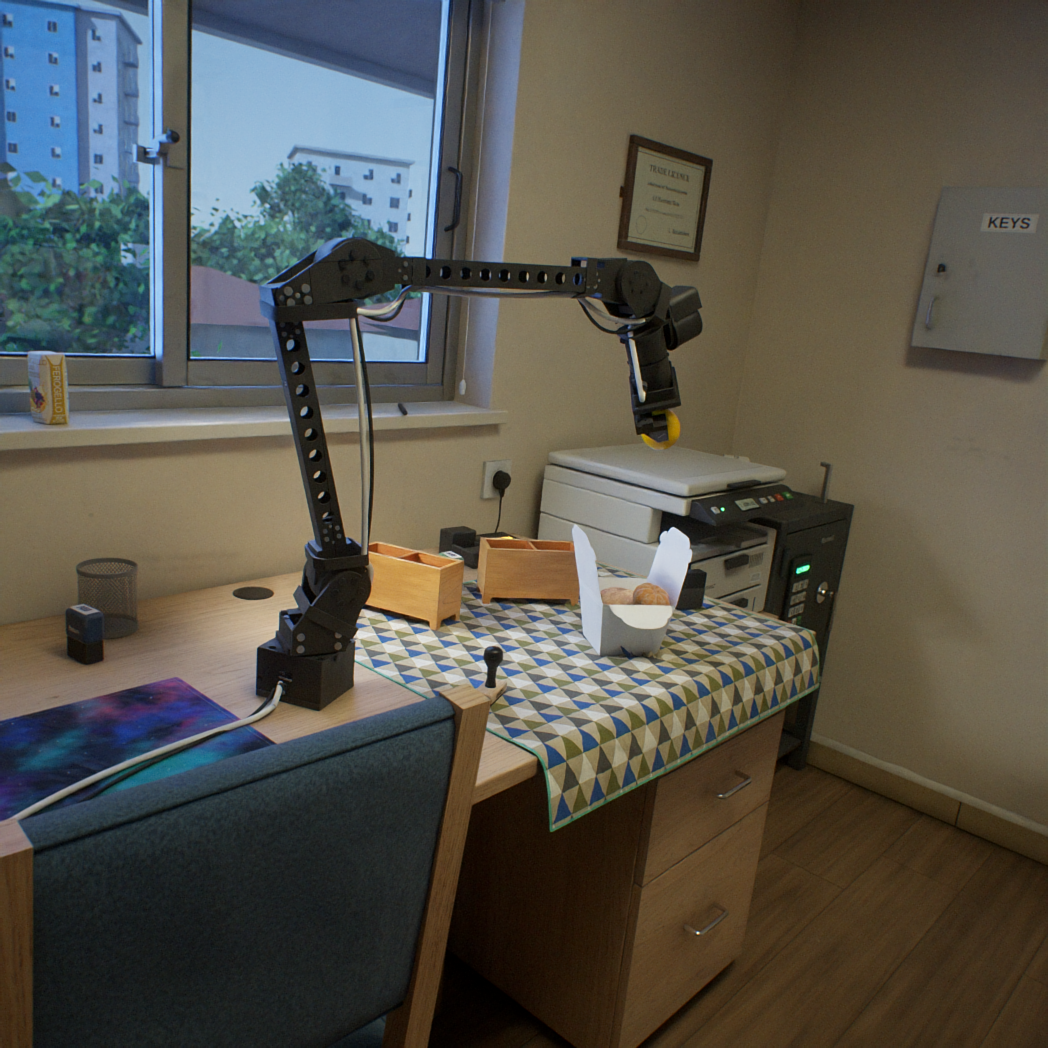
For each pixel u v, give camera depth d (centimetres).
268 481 165.1
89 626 124.0
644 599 144.2
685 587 170.4
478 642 146.8
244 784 69.9
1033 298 217.2
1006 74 222.4
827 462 264.3
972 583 242.1
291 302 105.6
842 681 269.6
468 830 173.6
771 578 230.5
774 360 271.2
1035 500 229.8
